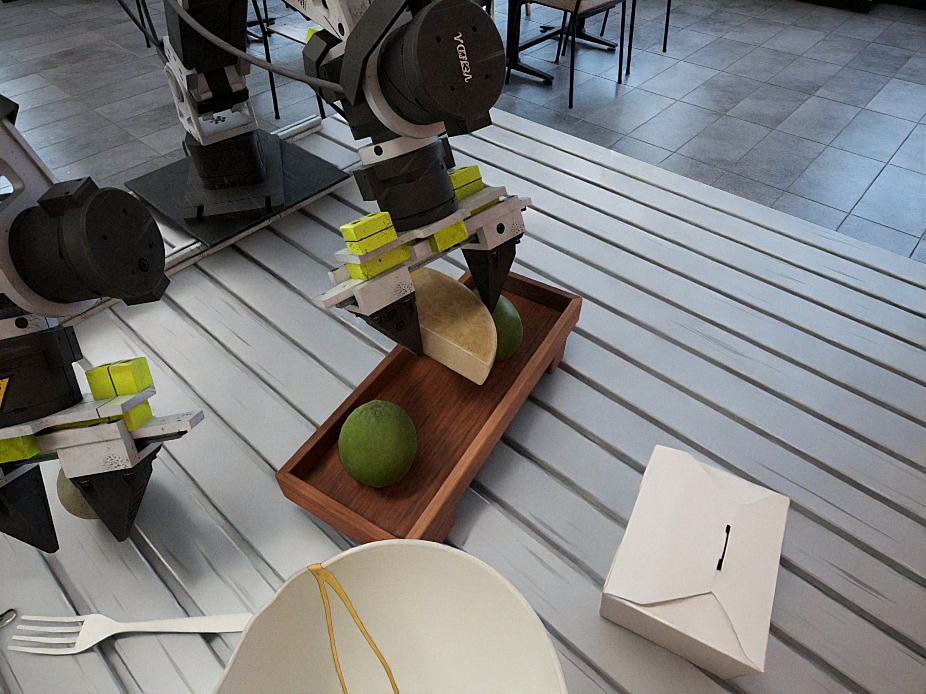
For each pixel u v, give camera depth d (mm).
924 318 642
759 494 416
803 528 464
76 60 3616
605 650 402
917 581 442
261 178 781
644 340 614
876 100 3084
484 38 313
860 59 3494
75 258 295
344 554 349
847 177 2531
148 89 3286
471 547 456
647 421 555
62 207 295
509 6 3151
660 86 3242
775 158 2656
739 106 3049
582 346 609
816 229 753
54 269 302
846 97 3114
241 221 734
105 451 347
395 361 525
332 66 362
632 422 539
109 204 311
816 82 3259
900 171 2563
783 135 2814
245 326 636
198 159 737
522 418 544
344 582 361
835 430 531
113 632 404
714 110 3018
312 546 458
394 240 396
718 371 583
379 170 388
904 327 624
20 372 333
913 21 3971
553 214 786
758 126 2884
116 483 358
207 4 558
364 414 420
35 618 410
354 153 911
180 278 696
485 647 363
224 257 724
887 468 502
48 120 3016
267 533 466
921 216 2314
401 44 308
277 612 337
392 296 403
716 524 394
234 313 651
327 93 374
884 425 534
